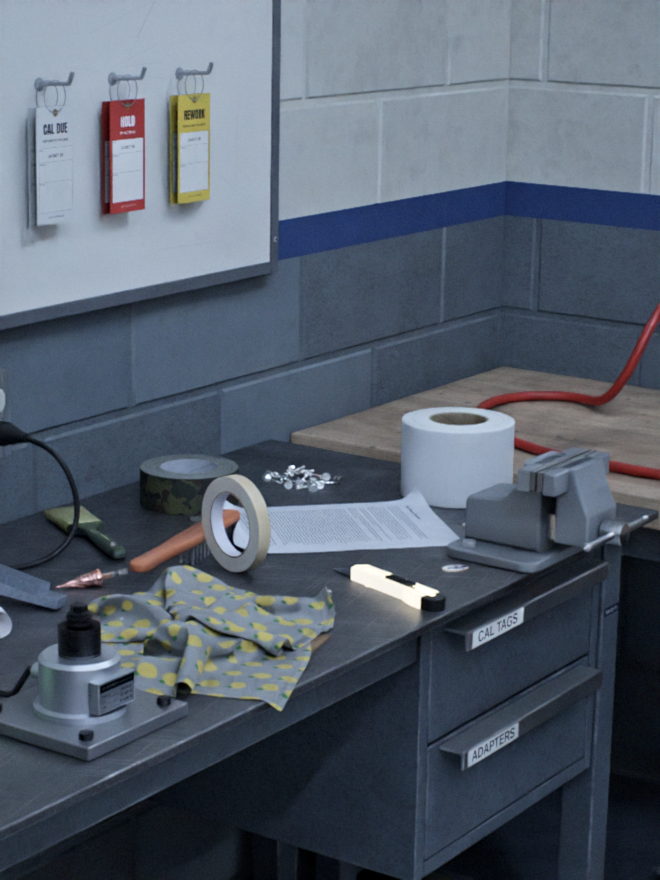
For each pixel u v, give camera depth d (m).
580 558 2.724
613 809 3.556
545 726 2.714
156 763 1.957
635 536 2.946
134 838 3.046
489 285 3.654
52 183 2.608
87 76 2.671
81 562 2.537
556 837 3.442
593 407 3.412
